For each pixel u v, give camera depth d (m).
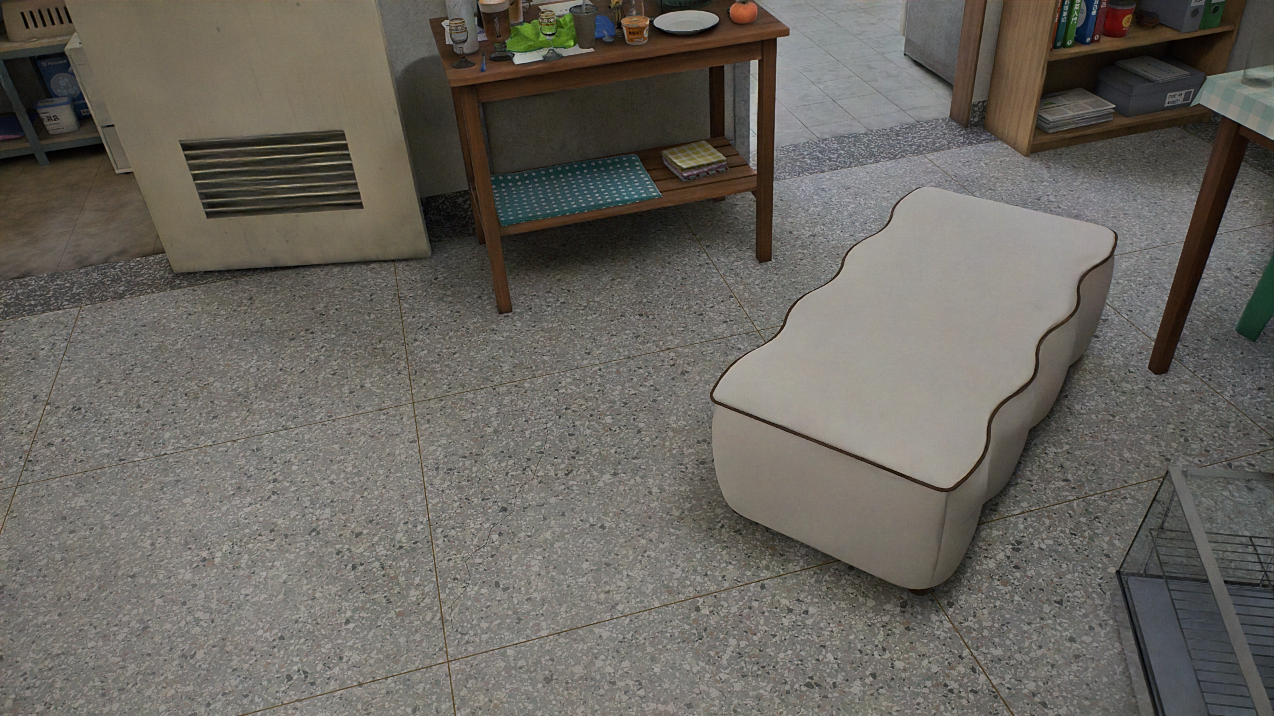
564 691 1.820
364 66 2.748
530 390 2.559
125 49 2.705
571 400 2.515
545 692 1.820
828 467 1.838
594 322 2.796
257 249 3.087
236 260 3.109
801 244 3.081
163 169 2.919
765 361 1.993
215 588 2.073
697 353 2.647
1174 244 2.952
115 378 2.710
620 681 1.830
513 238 3.219
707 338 2.701
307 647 1.935
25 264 3.266
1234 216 3.064
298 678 1.877
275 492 2.301
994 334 2.015
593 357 2.660
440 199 3.296
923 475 1.731
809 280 2.909
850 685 1.795
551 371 2.620
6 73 3.696
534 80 2.498
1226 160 2.107
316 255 3.105
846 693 1.782
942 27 3.954
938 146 3.590
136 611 2.035
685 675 1.832
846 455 1.807
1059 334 2.099
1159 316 2.661
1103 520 2.082
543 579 2.040
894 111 3.866
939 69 4.040
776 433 1.883
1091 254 2.267
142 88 2.771
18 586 2.110
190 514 2.258
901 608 1.928
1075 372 2.488
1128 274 2.836
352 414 2.521
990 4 3.435
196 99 2.794
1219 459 2.209
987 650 1.839
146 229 3.420
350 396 2.583
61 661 1.943
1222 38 3.461
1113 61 3.679
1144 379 2.450
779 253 3.044
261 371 2.697
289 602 2.030
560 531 2.147
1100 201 3.190
